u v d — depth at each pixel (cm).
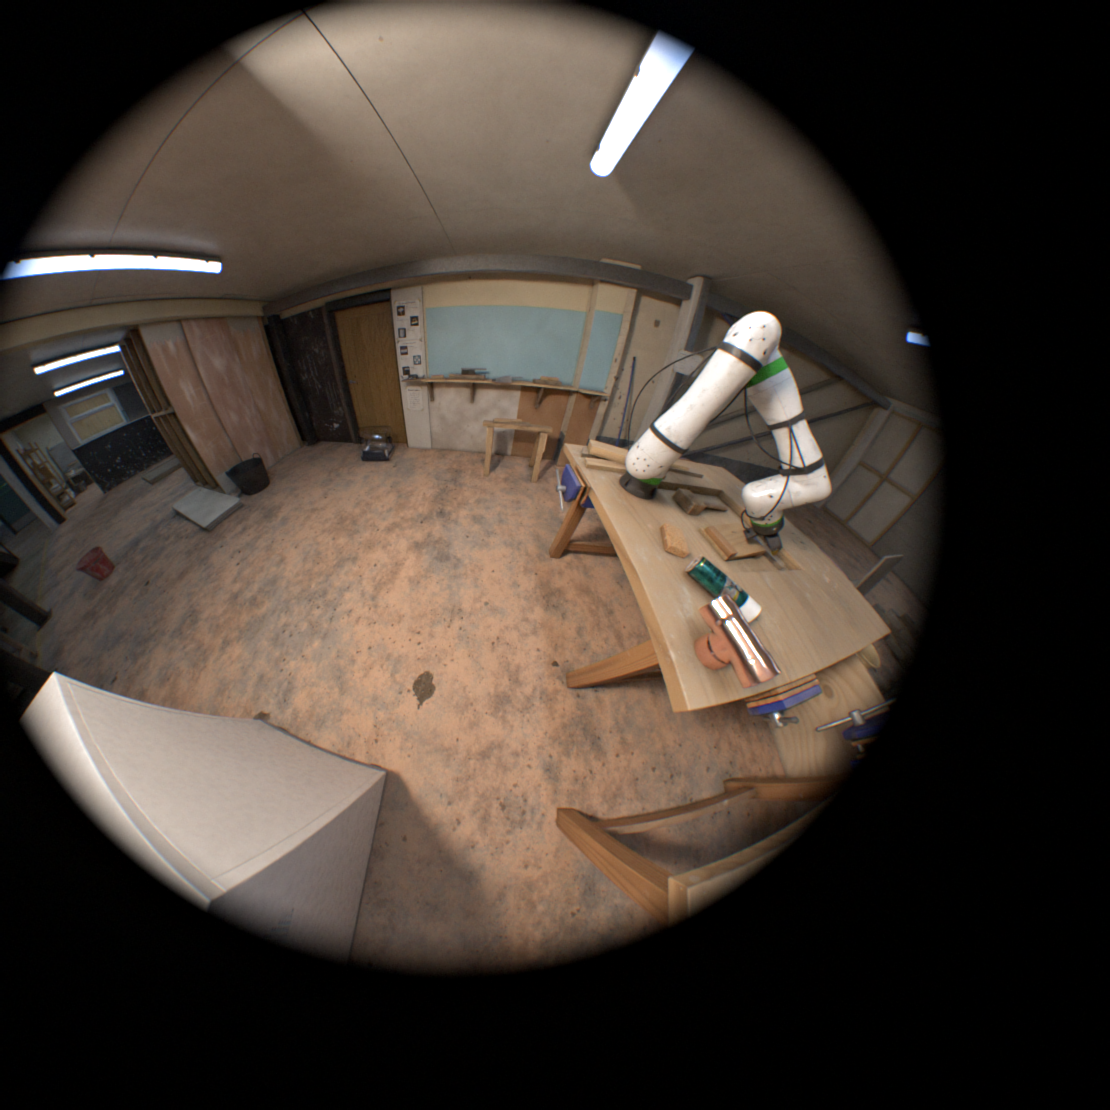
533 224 93.0
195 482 216.1
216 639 79.3
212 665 67.5
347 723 62.4
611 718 59.2
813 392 98.4
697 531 54.9
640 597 38.6
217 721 32.1
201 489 193.2
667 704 56.7
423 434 277.1
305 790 22.4
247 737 33.1
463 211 85.3
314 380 259.7
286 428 275.4
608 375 175.2
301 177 43.3
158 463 296.7
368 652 89.8
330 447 304.9
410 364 224.2
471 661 87.8
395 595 117.6
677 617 31.0
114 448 206.5
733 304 91.1
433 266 141.9
